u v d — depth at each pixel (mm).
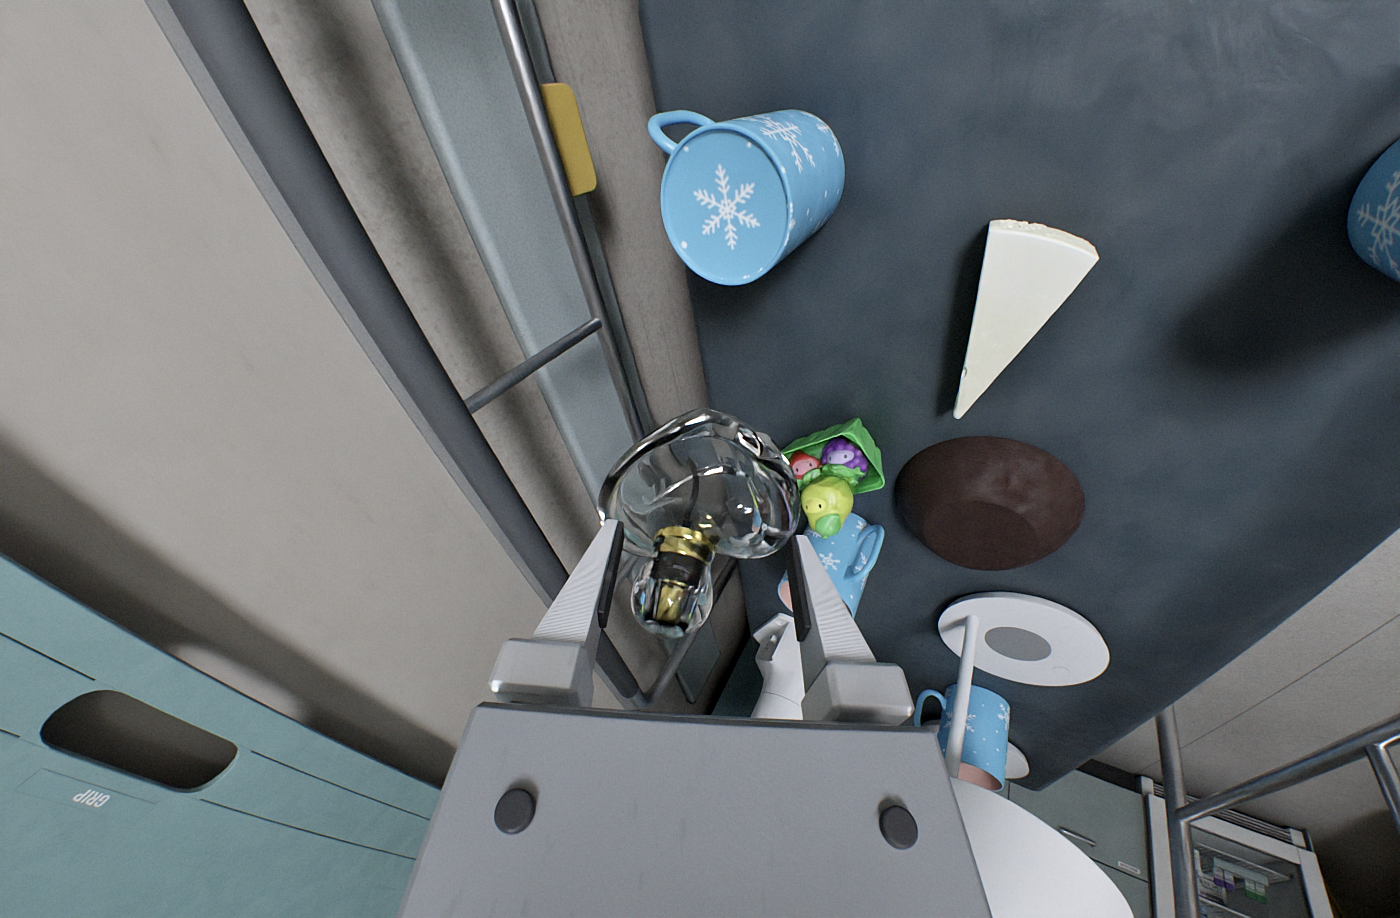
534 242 441
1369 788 1171
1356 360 235
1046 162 261
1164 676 461
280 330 299
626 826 64
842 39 272
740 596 1333
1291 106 192
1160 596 405
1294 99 190
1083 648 476
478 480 357
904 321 370
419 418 398
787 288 405
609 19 478
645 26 323
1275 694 1157
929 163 292
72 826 215
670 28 314
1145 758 1628
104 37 195
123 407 237
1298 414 267
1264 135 204
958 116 268
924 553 532
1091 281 287
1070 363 325
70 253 205
